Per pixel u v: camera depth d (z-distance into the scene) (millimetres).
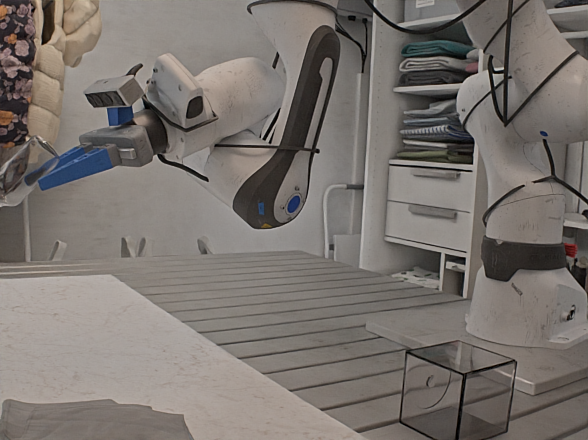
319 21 744
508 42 756
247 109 768
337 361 816
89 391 651
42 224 2506
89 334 850
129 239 2511
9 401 564
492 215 882
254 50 2956
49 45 1973
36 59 1958
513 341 845
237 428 590
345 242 3261
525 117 832
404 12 2777
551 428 608
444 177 2589
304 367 789
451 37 2933
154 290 1144
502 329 855
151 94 722
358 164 3334
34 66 1963
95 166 648
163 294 1118
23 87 1855
